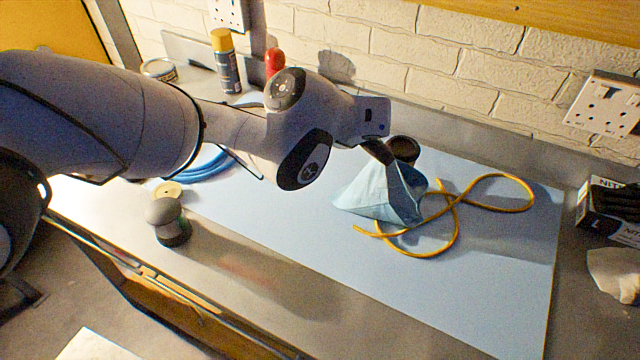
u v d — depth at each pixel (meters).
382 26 0.942
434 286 0.785
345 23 0.985
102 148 0.331
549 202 0.933
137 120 0.344
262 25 1.120
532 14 0.754
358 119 0.599
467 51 0.883
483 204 0.930
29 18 1.309
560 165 0.944
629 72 0.757
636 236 0.827
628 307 0.756
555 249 0.843
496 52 0.853
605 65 0.768
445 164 1.023
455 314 0.745
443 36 0.886
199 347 1.574
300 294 0.777
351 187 0.877
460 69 0.920
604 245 0.853
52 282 1.774
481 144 1.013
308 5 1.001
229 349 1.357
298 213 0.913
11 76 0.284
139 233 0.879
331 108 0.538
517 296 0.770
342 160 1.034
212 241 0.864
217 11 1.109
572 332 0.723
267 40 1.149
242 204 0.932
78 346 0.808
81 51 1.509
